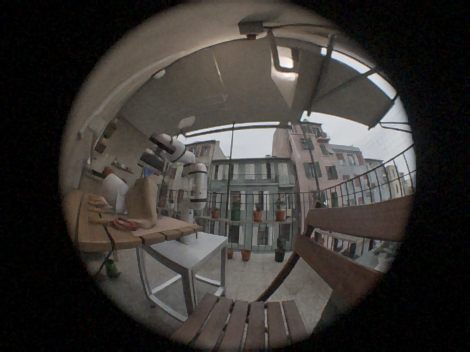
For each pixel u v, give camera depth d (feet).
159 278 1.389
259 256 3.943
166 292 0.996
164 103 5.051
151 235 0.479
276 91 4.529
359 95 0.500
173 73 3.187
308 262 0.471
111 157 4.372
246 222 4.031
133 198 0.645
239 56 2.769
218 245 1.552
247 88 4.599
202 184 1.684
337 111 0.985
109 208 0.515
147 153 0.915
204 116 6.780
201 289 1.528
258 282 2.003
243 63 3.135
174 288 1.254
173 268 0.728
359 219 0.256
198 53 2.433
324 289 0.883
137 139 7.078
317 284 1.201
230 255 3.741
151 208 0.686
